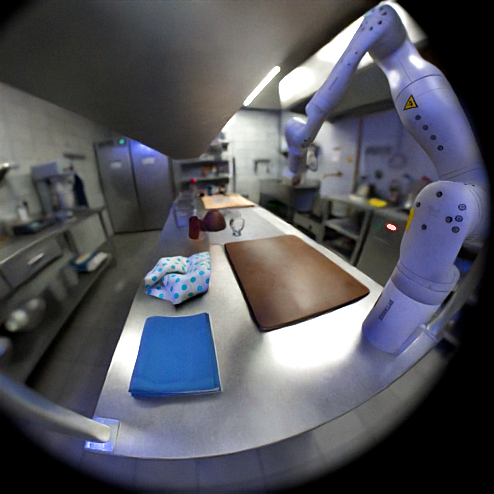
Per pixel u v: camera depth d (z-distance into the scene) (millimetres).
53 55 65
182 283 373
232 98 190
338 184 1989
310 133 363
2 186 917
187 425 139
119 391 176
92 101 146
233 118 3156
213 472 308
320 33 884
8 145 942
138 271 1831
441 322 142
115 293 1459
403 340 150
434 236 118
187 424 140
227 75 132
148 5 50
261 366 214
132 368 217
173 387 174
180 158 1314
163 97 172
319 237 1773
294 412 138
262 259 510
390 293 180
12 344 616
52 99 115
